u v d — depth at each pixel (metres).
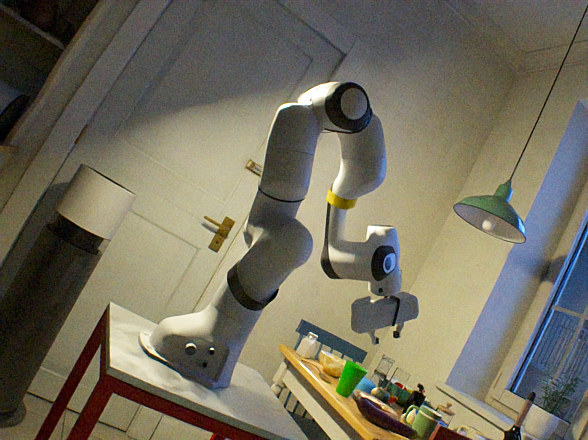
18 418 1.651
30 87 1.828
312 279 2.416
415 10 2.567
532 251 2.292
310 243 1.029
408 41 2.560
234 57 2.182
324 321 2.459
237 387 1.086
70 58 1.778
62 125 1.873
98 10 1.725
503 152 2.642
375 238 1.257
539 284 2.330
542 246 2.320
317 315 2.440
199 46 2.112
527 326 2.231
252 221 1.119
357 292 2.528
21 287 1.613
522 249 2.262
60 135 1.873
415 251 2.664
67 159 1.912
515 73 2.897
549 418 1.717
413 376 2.293
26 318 1.601
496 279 2.207
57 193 1.903
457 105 2.722
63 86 1.882
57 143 1.870
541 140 2.444
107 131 1.973
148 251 2.079
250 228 1.116
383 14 2.486
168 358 0.977
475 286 2.290
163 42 2.043
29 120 1.733
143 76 2.019
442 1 2.637
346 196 1.216
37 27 1.643
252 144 2.249
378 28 2.479
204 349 1.002
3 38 1.741
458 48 2.702
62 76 1.842
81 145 1.932
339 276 1.261
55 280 1.639
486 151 2.770
